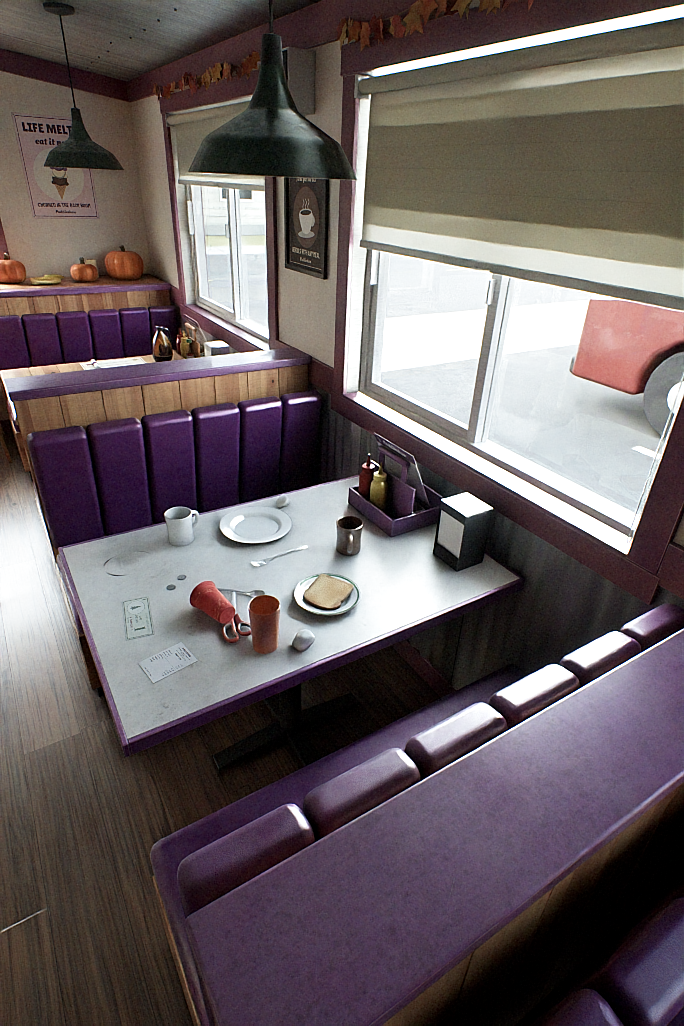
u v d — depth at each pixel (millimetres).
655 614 1229
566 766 753
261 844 767
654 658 935
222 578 1606
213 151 1059
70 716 2077
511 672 1735
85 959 1440
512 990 921
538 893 625
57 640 2408
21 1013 1343
